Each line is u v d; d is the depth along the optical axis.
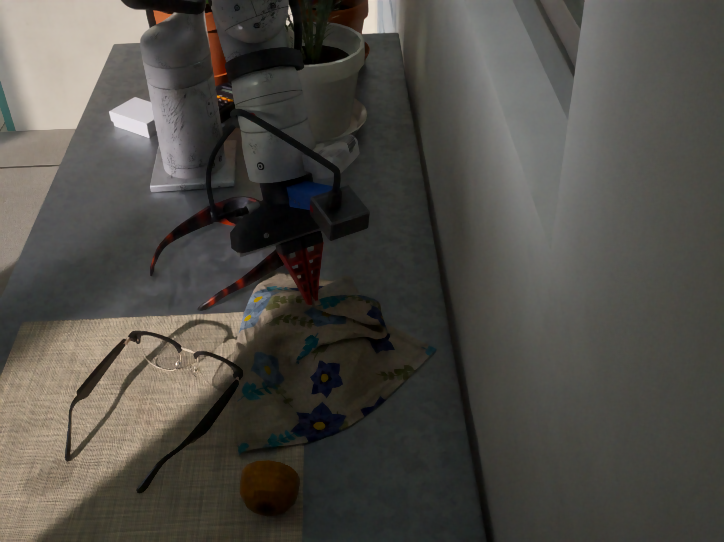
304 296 0.958
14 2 2.846
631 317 0.379
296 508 0.816
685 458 0.324
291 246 0.926
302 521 0.805
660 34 0.330
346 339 0.953
